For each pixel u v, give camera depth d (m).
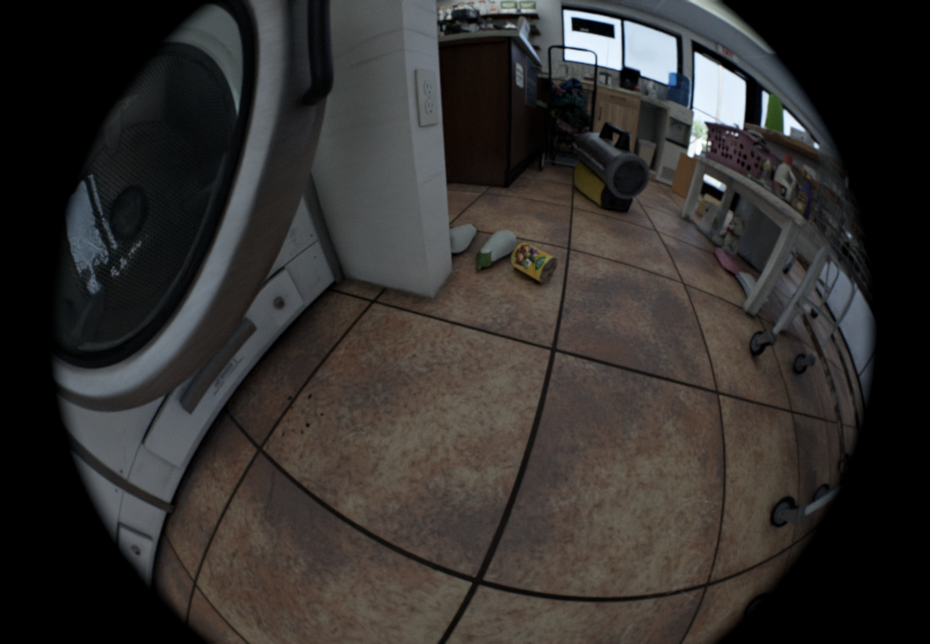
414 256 0.550
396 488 0.329
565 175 1.553
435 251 0.570
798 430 0.205
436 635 0.154
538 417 0.408
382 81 0.284
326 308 0.620
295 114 0.155
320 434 0.386
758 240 0.728
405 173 0.411
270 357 0.507
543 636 0.140
